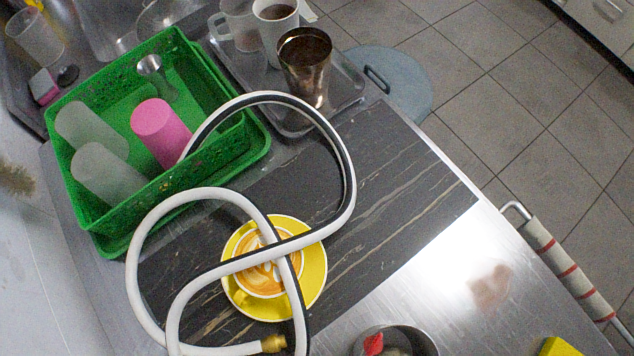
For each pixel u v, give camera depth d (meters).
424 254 0.498
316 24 1.797
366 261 0.494
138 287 0.486
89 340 0.437
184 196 0.491
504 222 0.512
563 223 1.341
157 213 0.490
